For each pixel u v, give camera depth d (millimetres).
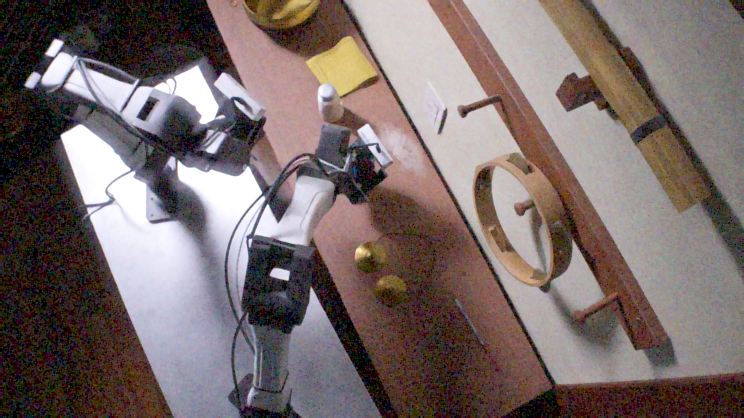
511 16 703
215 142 818
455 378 1134
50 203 1905
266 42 1373
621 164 617
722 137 451
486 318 1174
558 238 742
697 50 436
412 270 1203
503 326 1169
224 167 828
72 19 2149
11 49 2097
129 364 1742
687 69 457
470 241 1225
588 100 535
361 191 1117
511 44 737
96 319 1784
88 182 1224
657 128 483
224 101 924
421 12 987
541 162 764
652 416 754
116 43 2115
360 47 1372
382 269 1202
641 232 634
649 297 674
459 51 909
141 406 1703
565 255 756
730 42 399
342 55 1348
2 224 1877
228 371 1105
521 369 1142
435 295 1187
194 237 1190
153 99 810
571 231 765
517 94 763
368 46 1428
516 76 764
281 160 1275
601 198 690
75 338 1762
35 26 2132
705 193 466
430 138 1273
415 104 1267
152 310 1139
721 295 535
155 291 1152
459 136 1087
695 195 466
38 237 1865
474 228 1251
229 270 1169
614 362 845
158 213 1194
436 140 1237
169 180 1204
